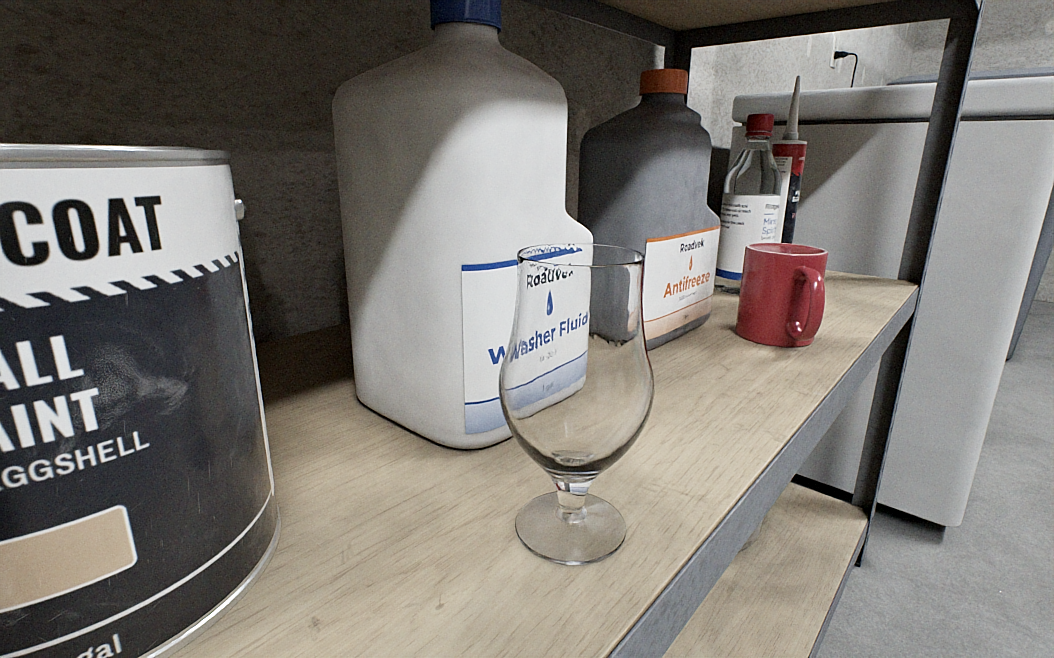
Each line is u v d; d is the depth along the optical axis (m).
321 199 0.618
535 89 0.329
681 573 0.262
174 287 0.196
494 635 0.224
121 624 0.198
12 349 0.162
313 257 0.624
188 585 0.215
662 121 0.508
